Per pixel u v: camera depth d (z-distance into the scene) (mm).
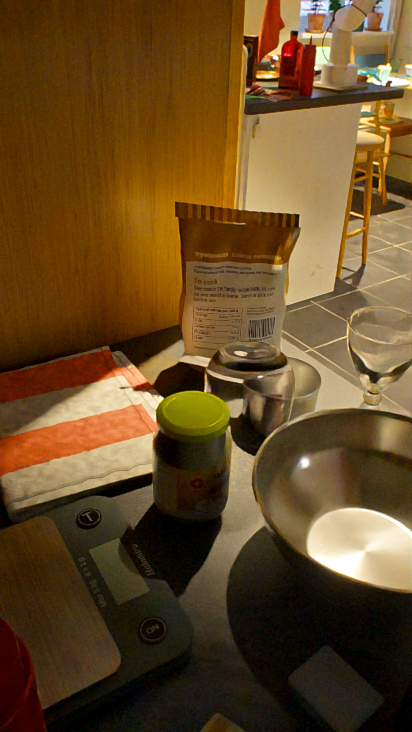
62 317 741
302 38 4032
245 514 555
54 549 487
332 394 717
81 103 636
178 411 499
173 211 761
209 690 419
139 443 607
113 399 668
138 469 580
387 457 569
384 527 544
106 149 674
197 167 751
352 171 2953
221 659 438
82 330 766
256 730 398
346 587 417
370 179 3090
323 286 2995
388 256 3458
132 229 739
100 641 422
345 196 2792
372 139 2973
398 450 565
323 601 481
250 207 2504
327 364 2486
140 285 784
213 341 714
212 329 705
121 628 437
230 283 689
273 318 712
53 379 696
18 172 632
